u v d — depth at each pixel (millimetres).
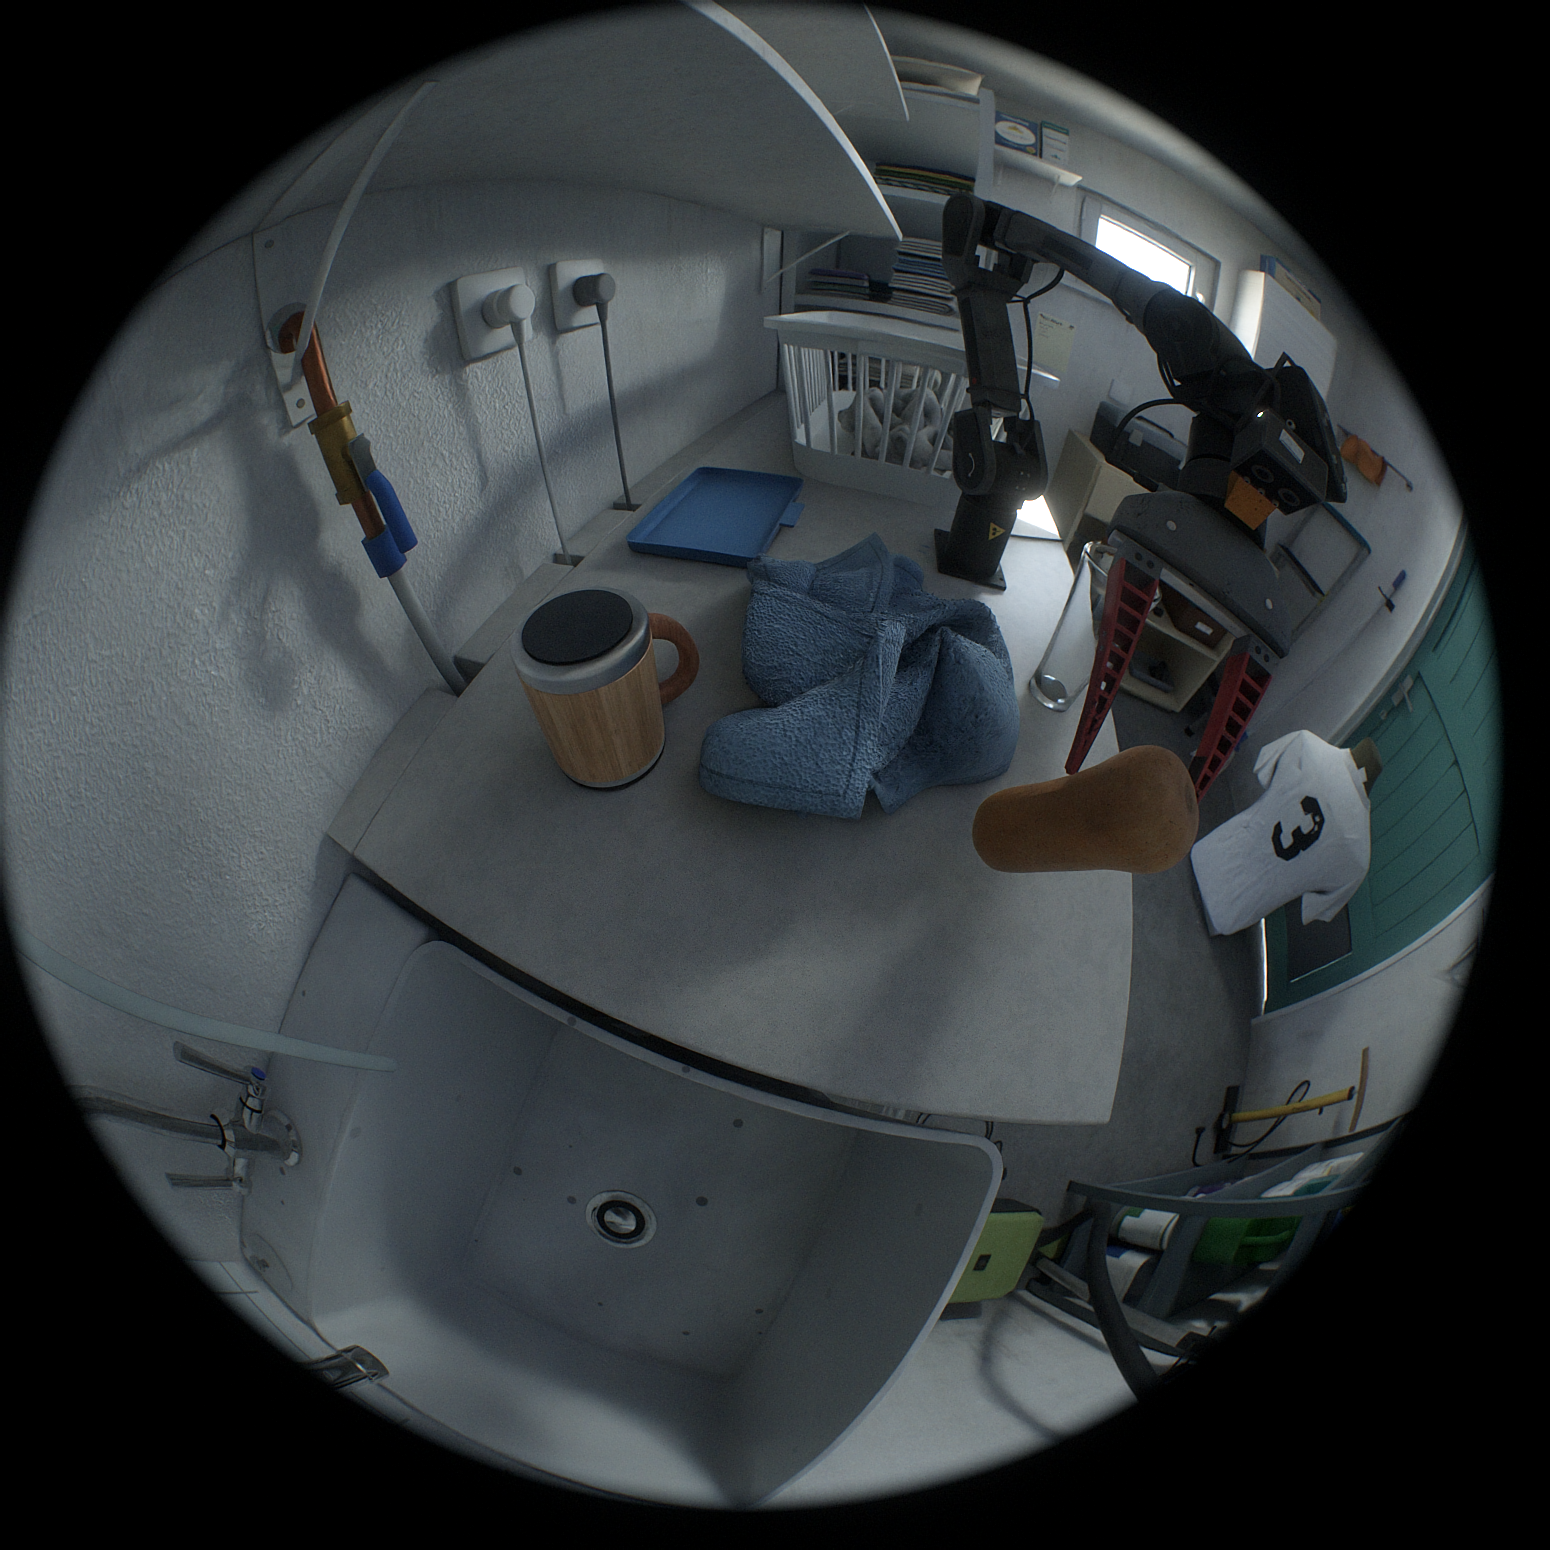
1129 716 1536
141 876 104
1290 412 67
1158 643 1681
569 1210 364
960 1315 402
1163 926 1046
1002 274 245
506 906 259
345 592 251
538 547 454
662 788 308
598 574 449
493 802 300
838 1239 308
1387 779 428
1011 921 254
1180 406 865
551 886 268
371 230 89
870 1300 188
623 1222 360
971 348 308
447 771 313
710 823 294
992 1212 556
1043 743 332
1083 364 973
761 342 772
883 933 254
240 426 109
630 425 516
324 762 271
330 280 96
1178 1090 729
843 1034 222
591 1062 488
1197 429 138
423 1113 270
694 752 325
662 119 91
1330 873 527
